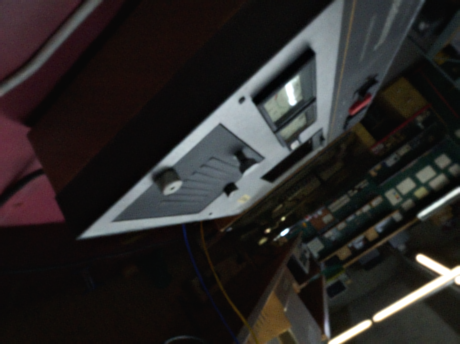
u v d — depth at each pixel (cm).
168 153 14.5
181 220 28.2
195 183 21.1
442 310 351.6
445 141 526.4
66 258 42.3
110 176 15.7
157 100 14.9
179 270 96.6
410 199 541.0
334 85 22.2
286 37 12.7
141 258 73.9
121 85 15.8
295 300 106.3
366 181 552.9
